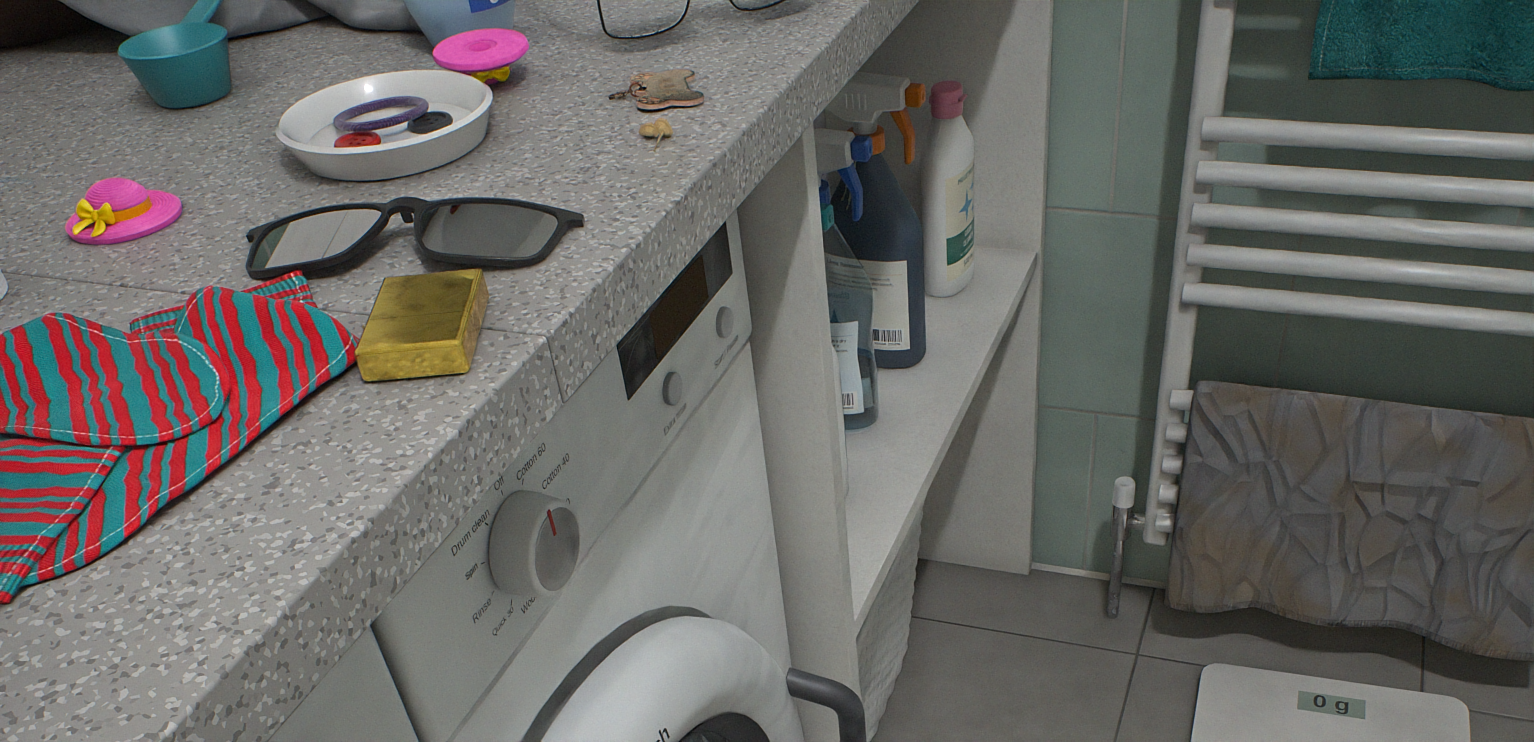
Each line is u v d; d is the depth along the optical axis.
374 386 0.462
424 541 0.432
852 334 1.147
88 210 0.564
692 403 0.755
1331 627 1.658
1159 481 1.525
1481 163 1.273
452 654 0.568
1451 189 1.203
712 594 0.844
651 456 0.717
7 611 0.382
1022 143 1.382
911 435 1.209
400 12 0.741
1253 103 1.303
